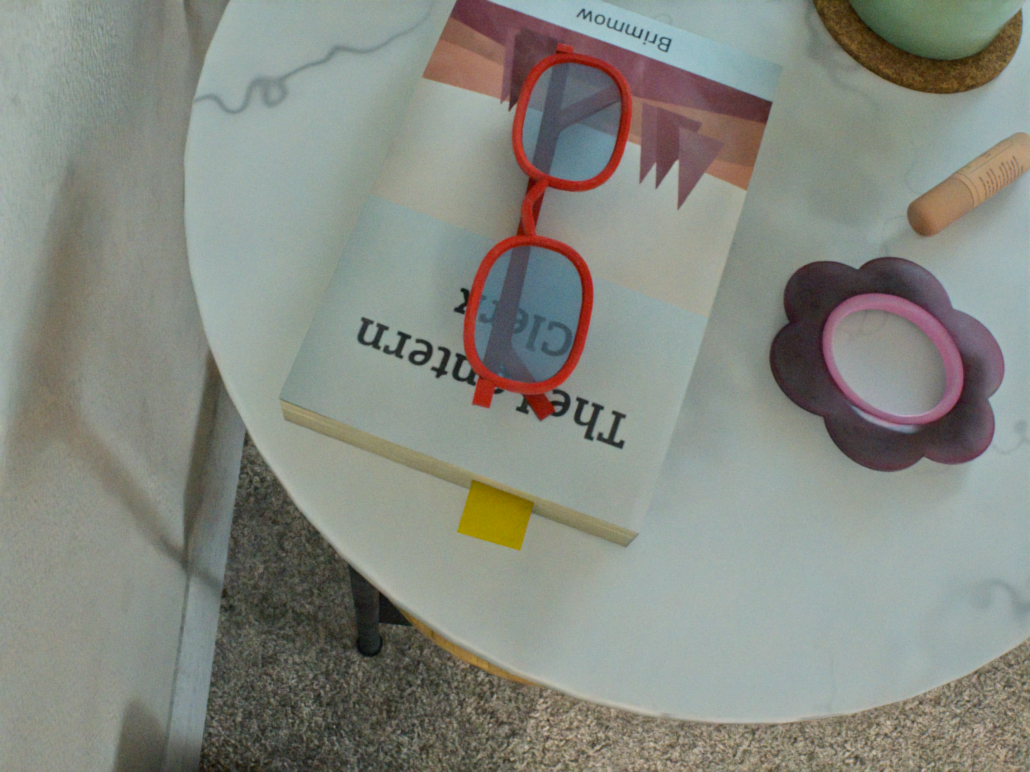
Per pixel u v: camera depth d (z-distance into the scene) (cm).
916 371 46.0
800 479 44.4
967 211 47.4
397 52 49.9
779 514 43.9
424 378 42.6
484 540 41.8
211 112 48.6
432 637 82.2
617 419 42.4
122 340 64.5
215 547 94.4
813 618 42.6
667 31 48.0
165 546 81.4
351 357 42.7
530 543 43.2
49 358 51.9
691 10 51.3
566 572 42.9
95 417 60.5
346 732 95.9
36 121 46.6
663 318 43.8
